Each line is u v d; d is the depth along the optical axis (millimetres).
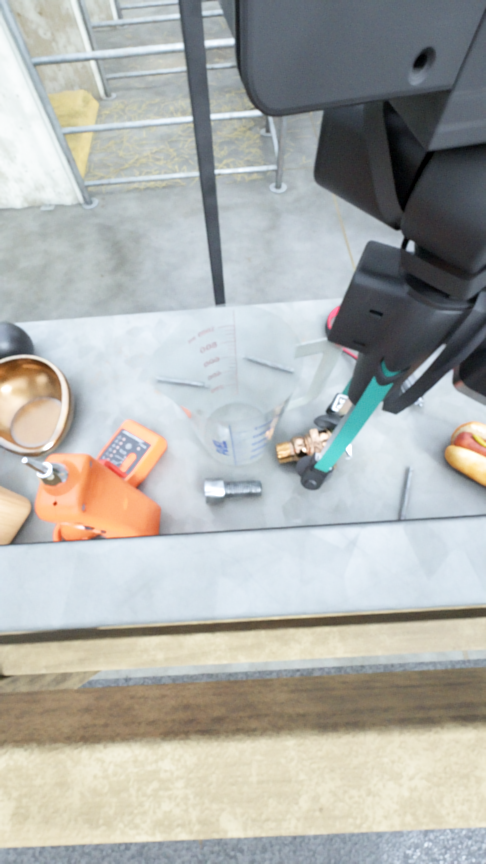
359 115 124
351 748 152
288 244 1619
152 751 155
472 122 80
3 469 397
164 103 2223
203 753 154
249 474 380
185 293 1522
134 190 1853
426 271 146
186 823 145
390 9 60
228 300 1492
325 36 62
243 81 67
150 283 1558
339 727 158
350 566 93
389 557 94
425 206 122
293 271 1545
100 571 96
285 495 368
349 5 59
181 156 1964
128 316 484
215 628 453
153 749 155
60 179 1716
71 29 1971
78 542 100
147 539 99
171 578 94
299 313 471
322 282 1509
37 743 161
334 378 426
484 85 73
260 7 58
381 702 183
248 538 97
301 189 1786
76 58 1302
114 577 95
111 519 233
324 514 358
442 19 63
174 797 148
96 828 145
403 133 118
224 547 97
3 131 1541
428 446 383
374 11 60
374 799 145
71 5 1883
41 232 1744
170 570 95
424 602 89
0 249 1705
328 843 789
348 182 142
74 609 92
